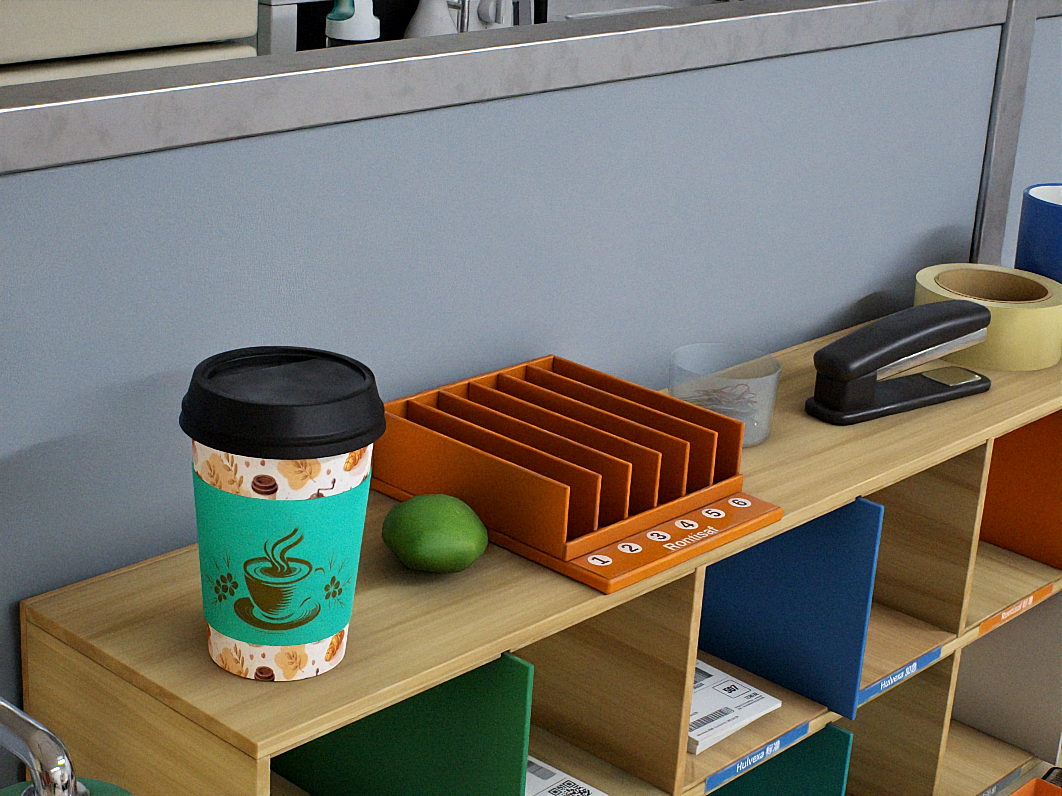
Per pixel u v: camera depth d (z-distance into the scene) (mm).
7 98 869
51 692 922
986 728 1466
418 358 1096
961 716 1479
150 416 964
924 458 1179
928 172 1451
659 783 1080
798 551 1171
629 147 1182
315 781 1049
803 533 1166
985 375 1328
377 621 928
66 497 939
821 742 1191
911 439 1203
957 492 1260
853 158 1370
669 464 1051
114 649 885
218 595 856
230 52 2232
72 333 915
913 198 1445
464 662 903
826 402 1227
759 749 1129
